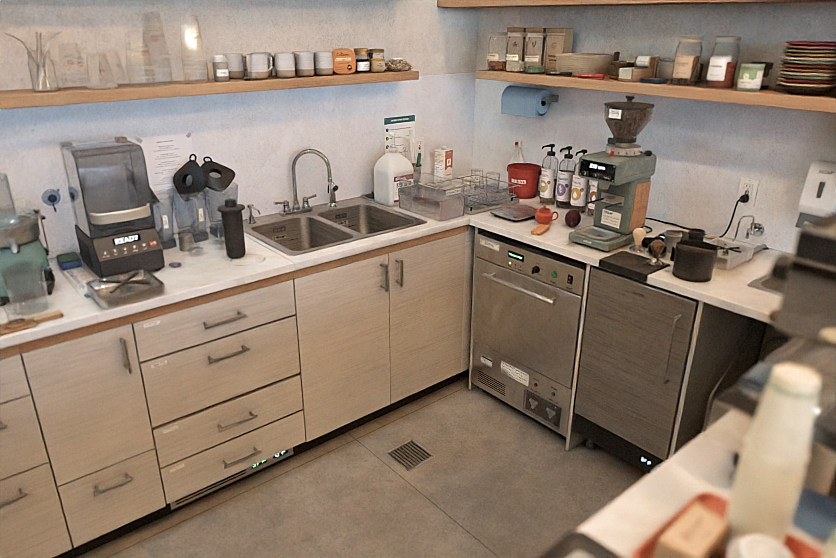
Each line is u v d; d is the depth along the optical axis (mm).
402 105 3214
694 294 2108
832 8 2158
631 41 2743
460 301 3029
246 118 2702
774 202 2444
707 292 2088
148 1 2336
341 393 2709
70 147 2095
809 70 2018
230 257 2369
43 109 2215
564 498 2501
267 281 2304
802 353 1437
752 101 2147
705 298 2082
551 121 3158
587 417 2636
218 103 2605
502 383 3014
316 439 2791
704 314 2148
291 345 2461
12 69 2133
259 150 2785
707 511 1057
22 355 1845
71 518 2093
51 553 2085
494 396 3177
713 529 1020
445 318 2997
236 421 2402
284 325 2411
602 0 2478
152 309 2056
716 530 1018
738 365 2520
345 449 2783
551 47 2918
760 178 2461
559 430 2797
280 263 2327
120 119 2384
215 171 2613
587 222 2807
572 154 2940
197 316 2166
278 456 2674
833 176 2211
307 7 2741
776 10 2288
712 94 2243
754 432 986
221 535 2318
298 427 2610
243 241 2365
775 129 2377
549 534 2326
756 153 2450
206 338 2214
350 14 2884
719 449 1324
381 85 3095
